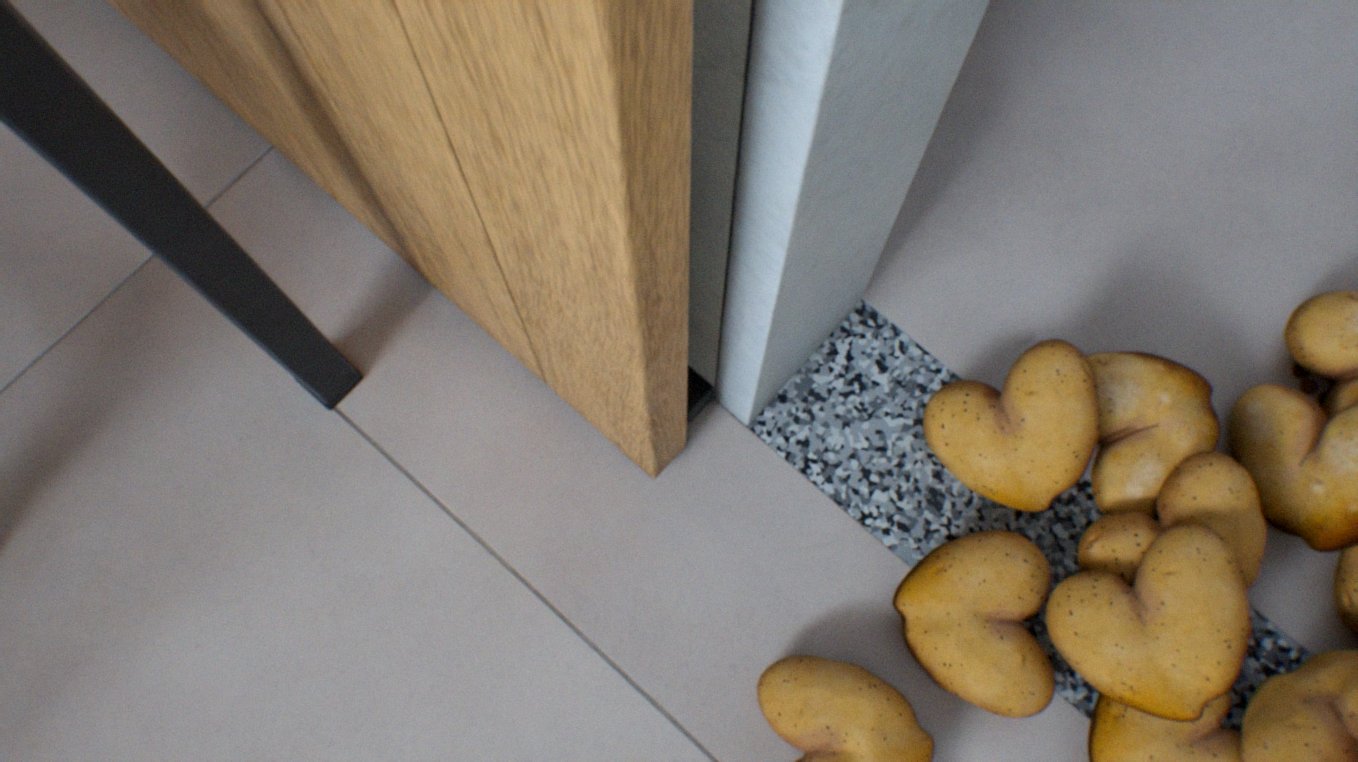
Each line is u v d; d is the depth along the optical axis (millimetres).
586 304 518
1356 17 882
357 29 437
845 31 359
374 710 762
